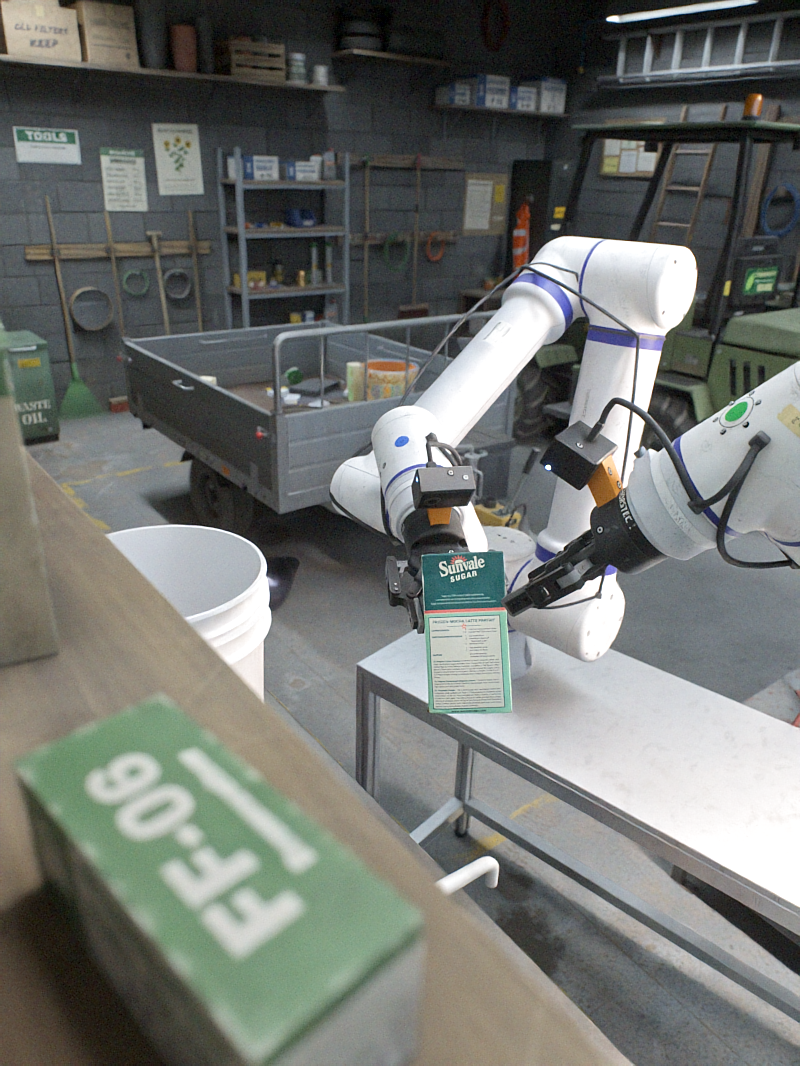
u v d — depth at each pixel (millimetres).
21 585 320
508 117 7393
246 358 4707
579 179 4963
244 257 5967
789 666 3150
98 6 4883
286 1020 150
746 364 4310
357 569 3810
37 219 5367
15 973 205
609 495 729
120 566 412
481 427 3421
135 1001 190
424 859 1105
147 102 5519
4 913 221
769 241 4625
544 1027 196
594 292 1358
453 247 7534
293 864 183
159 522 4244
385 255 6987
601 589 1438
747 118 4083
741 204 4163
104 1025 193
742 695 2965
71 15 4799
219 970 158
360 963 161
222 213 6063
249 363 4731
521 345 1347
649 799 1363
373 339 4552
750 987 1768
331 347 4928
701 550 692
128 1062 186
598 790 1379
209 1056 161
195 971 158
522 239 7550
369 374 3947
